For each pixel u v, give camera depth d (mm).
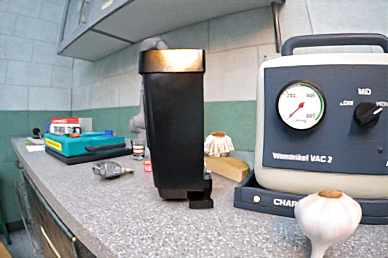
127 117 1117
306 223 113
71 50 1054
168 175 260
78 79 1552
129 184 347
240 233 188
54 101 1505
